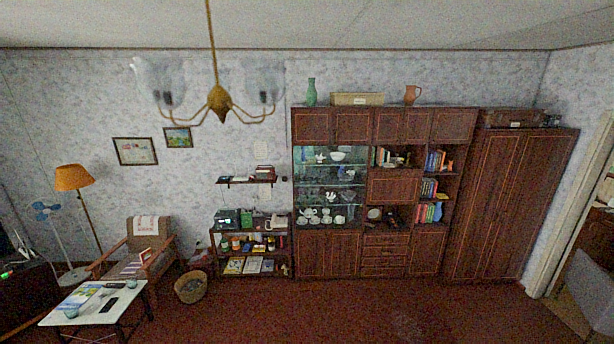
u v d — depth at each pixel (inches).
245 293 110.68
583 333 92.89
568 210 92.73
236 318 98.79
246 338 90.97
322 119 88.29
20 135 103.71
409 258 112.83
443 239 109.50
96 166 109.78
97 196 115.11
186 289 107.85
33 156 107.17
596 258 127.92
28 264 88.49
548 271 102.29
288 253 112.68
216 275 121.45
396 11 48.24
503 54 98.57
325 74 99.03
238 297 108.59
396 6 45.19
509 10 47.66
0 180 110.64
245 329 94.33
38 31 65.66
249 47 93.48
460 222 102.19
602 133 81.96
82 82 97.06
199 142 107.41
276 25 59.36
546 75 100.78
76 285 115.45
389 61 98.08
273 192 117.47
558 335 92.15
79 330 87.86
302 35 71.22
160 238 114.44
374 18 53.25
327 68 98.24
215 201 118.16
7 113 100.33
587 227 131.79
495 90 103.62
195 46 90.98
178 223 121.90
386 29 63.71
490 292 111.32
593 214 129.00
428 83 101.66
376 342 89.51
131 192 114.96
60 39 77.01
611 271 123.25
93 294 86.68
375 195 100.28
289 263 114.80
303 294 110.12
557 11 48.34
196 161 110.52
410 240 109.14
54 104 99.68
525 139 88.29
